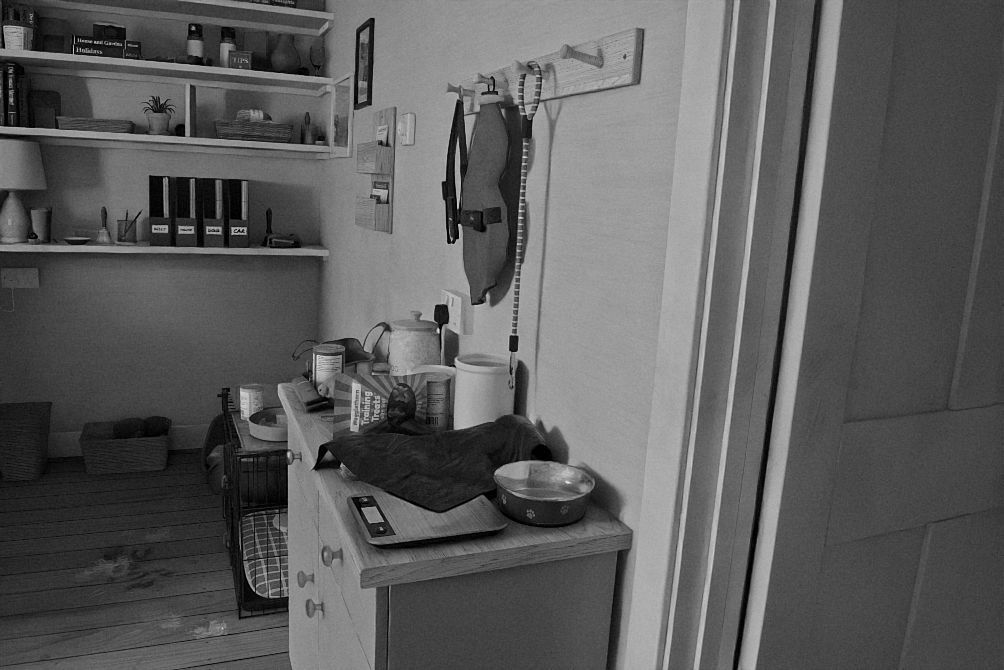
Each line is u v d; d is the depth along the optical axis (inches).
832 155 37.51
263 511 116.30
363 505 44.38
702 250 37.87
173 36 131.25
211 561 103.74
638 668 43.66
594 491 49.43
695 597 41.74
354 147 116.29
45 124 126.10
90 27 125.91
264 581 95.81
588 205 49.46
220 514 118.41
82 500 119.56
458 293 71.59
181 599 93.79
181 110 134.13
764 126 36.84
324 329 144.15
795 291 39.33
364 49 108.04
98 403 137.98
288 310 148.53
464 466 49.89
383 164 93.69
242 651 84.31
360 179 112.64
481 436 52.99
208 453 138.19
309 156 143.67
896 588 47.67
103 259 133.78
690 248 38.55
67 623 86.65
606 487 48.00
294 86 138.07
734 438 39.94
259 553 102.59
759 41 36.35
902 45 38.79
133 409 140.62
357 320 116.25
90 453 128.25
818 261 38.46
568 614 44.80
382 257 100.87
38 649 81.34
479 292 63.73
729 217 37.63
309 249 136.58
